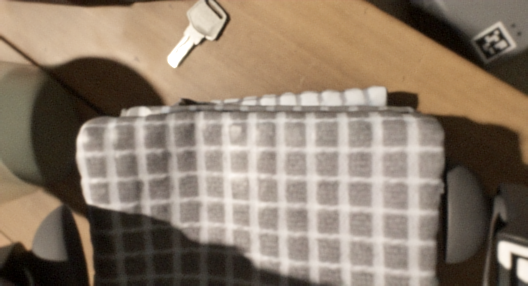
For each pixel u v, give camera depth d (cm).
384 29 13.9
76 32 18.7
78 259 11.8
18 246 9.7
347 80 14.7
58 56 19.3
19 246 9.8
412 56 13.8
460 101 13.5
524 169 13.2
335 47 14.6
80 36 18.6
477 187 8.8
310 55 15.0
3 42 20.5
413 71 13.9
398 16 71.1
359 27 14.2
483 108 13.3
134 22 17.4
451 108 13.7
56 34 19.1
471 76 13.3
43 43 19.5
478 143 13.6
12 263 8.8
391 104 14.3
